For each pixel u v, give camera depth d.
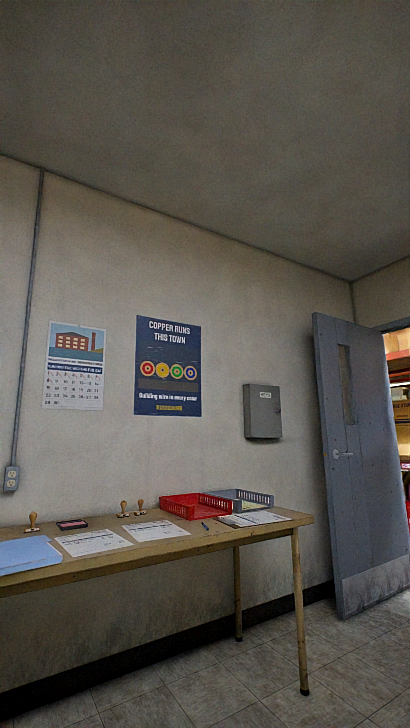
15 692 1.402
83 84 1.434
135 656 1.666
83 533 1.369
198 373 2.171
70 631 1.546
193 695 1.488
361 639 1.885
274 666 1.671
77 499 1.664
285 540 2.289
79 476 1.688
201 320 2.263
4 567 0.952
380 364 2.859
